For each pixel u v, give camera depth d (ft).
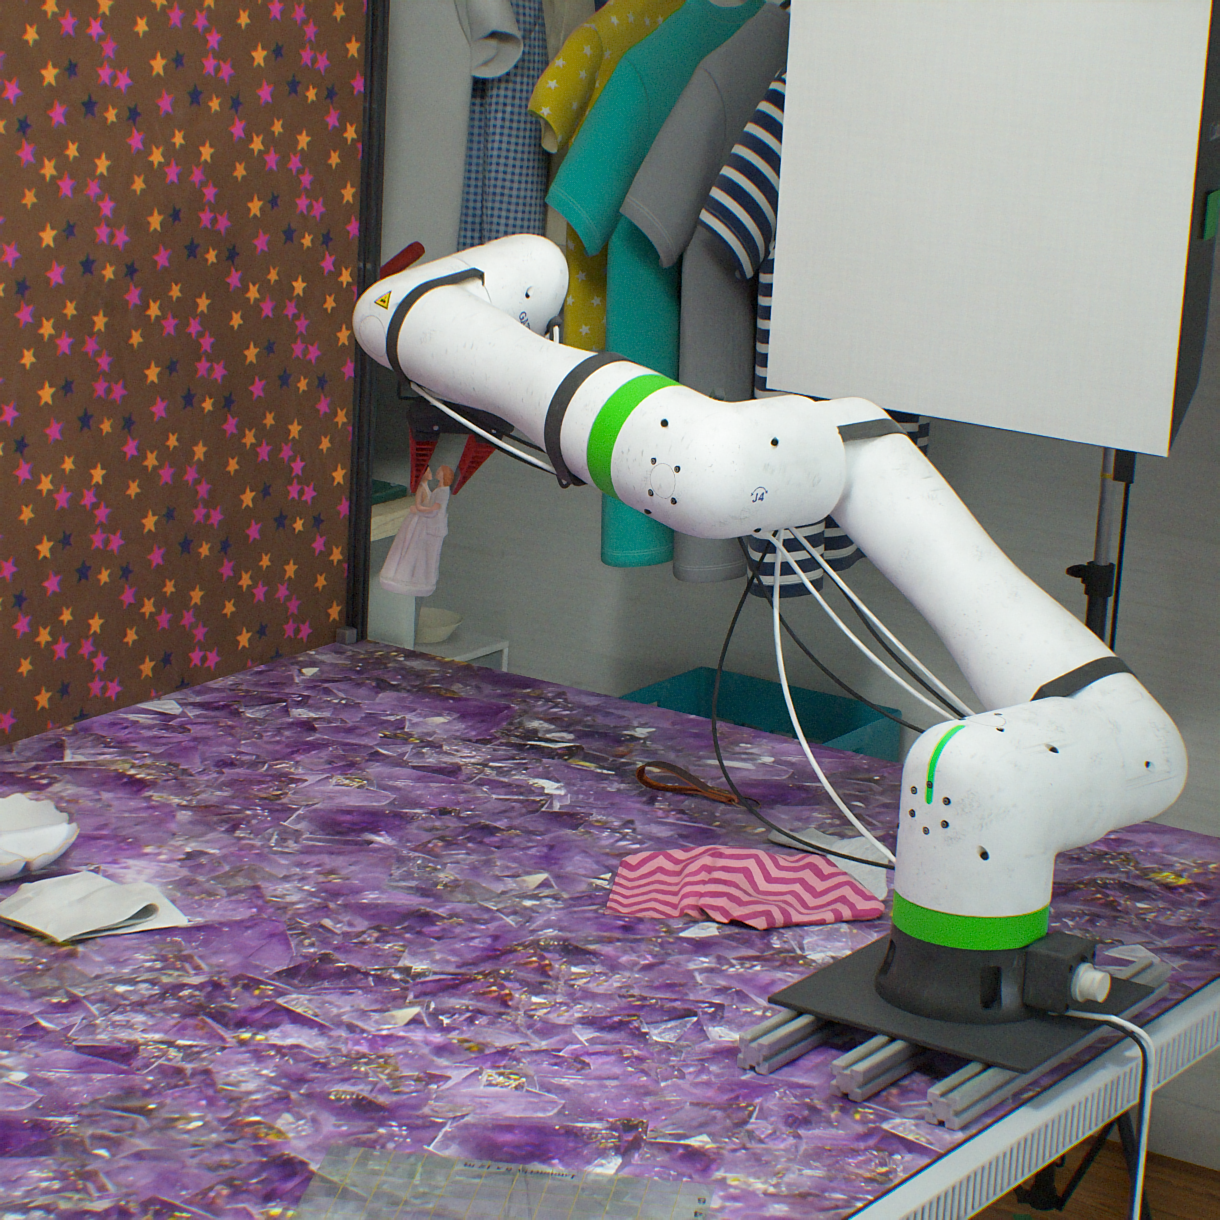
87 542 12.453
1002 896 9.772
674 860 11.304
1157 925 11.070
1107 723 10.070
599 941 10.669
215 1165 8.928
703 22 14.420
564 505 16.804
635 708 13.132
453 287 11.283
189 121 12.481
